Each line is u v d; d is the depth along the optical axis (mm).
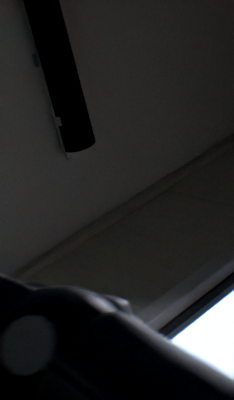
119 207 2131
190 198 2134
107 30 2005
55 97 1865
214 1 2236
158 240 1976
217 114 2332
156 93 2156
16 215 1928
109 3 1993
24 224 1949
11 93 1854
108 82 2039
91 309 172
